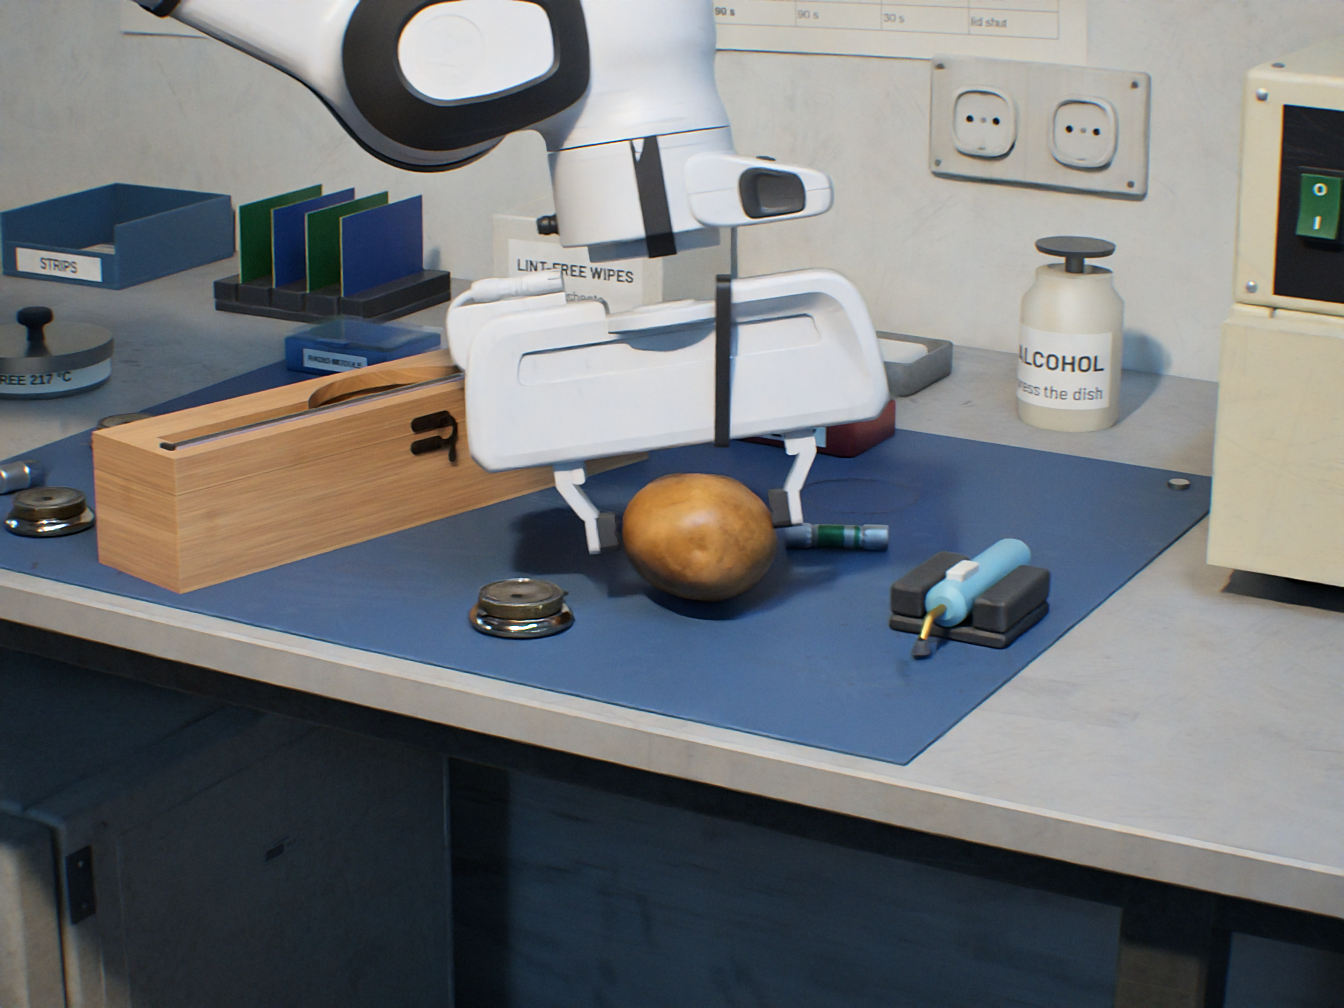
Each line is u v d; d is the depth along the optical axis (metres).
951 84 1.772
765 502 1.472
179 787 1.741
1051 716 1.175
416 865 2.012
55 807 1.656
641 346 1.267
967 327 1.824
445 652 1.244
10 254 2.029
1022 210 1.782
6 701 1.829
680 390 1.267
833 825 1.168
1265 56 1.670
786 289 1.250
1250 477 1.292
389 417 1.397
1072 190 1.760
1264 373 1.275
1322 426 1.267
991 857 1.132
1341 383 1.257
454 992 2.092
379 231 1.892
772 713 1.173
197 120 2.111
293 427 1.354
